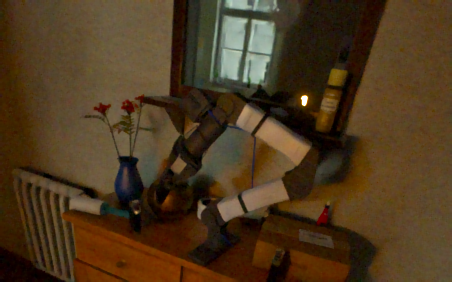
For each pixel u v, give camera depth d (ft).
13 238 6.105
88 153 4.303
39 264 5.285
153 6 3.082
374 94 2.659
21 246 6.115
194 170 2.476
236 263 2.790
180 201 3.126
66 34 3.620
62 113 4.176
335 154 3.000
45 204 4.519
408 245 3.097
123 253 3.048
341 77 2.406
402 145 2.740
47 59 3.886
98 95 3.813
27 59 4.014
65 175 4.691
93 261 3.307
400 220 3.023
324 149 3.020
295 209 3.419
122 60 3.476
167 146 3.732
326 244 2.746
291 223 3.051
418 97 2.546
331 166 3.064
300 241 2.741
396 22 2.397
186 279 2.869
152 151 3.853
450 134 2.567
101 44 3.494
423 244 3.035
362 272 3.424
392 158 2.817
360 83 2.665
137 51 3.357
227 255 2.885
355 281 3.507
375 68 2.577
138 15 3.182
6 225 5.999
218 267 2.692
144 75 3.448
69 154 4.462
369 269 3.376
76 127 4.184
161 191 2.550
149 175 4.038
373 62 2.565
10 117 4.622
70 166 4.562
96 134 4.096
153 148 3.827
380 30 2.457
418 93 2.534
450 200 2.776
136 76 3.493
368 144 2.846
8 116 4.630
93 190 4.587
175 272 2.866
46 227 4.728
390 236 3.130
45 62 3.919
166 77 3.353
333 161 3.035
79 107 4.014
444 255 3.001
